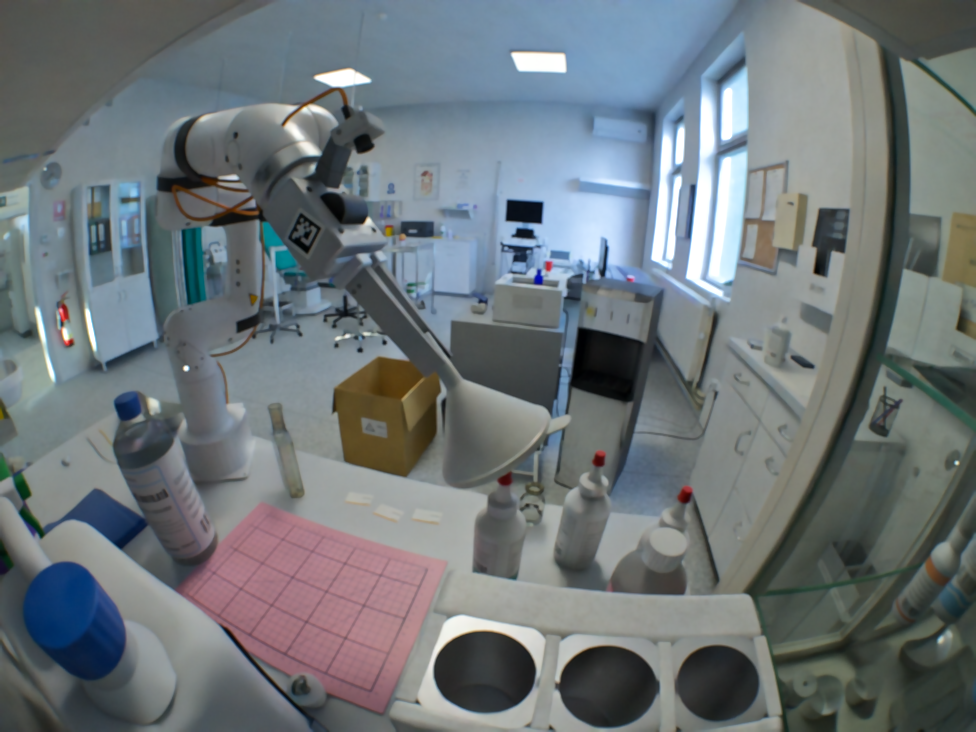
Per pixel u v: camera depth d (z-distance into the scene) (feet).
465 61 11.961
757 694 0.444
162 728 0.199
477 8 7.792
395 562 1.425
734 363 4.925
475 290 20.881
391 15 8.007
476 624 0.694
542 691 0.541
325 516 1.633
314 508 1.671
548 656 0.619
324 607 1.156
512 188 18.648
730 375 5.019
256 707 0.404
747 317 6.560
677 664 0.568
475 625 0.691
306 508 1.661
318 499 1.736
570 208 18.416
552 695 0.532
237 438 1.797
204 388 1.621
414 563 1.433
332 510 1.679
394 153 19.112
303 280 15.053
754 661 0.526
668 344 10.924
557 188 18.201
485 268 20.361
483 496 1.889
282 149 0.902
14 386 2.437
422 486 1.928
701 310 8.247
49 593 0.181
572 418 5.931
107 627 0.217
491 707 0.736
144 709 0.198
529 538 1.626
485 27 9.016
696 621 0.664
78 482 1.315
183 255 11.114
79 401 6.680
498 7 7.698
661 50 8.909
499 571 1.278
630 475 6.685
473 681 0.795
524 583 0.809
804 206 4.334
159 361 9.802
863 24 0.262
